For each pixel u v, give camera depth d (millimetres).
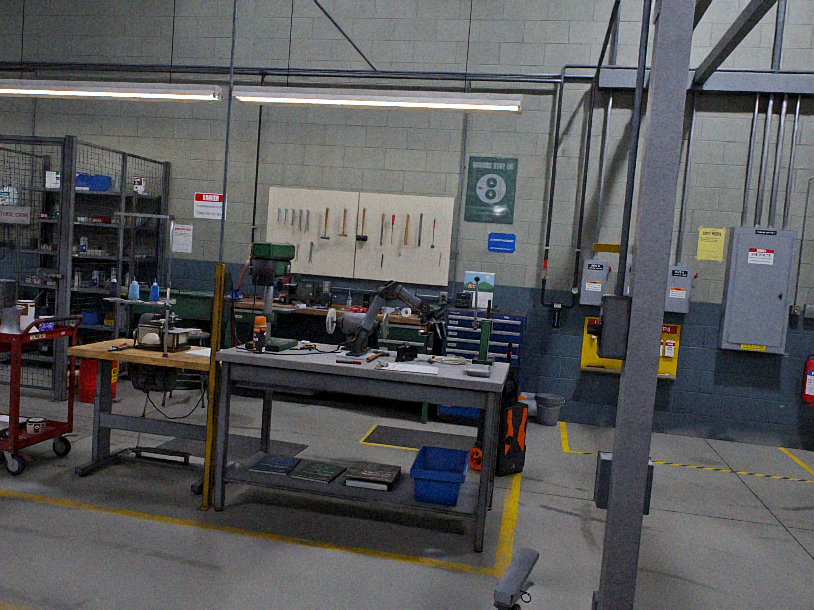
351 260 6732
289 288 6361
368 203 6669
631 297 1303
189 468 4244
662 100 1265
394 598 2908
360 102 5773
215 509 3697
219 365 3704
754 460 5580
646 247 1284
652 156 1273
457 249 6531
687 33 1250
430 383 3408
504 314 5871
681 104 1259
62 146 5627
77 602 2682
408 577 3107
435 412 6431
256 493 4003
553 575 3237
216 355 3621
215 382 3676
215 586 2892
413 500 3550
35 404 5604
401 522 3738
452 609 2853
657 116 1268
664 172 1271
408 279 6634
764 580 3352
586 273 6214
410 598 2918
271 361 3563
